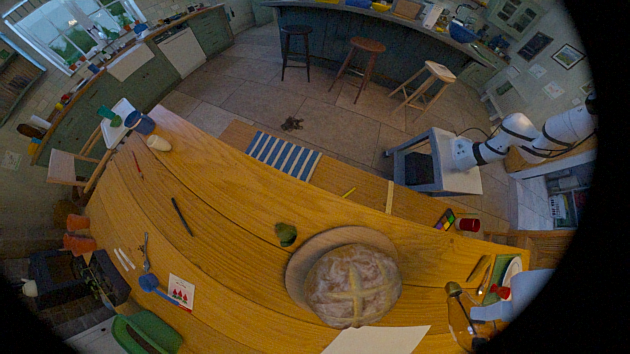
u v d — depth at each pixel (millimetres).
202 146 363
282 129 1218
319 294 105
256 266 198
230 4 2101
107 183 308
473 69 1143
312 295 109
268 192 287
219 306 133
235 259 207
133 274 149
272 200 277
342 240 201
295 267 181
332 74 1580
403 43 858
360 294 87
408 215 411
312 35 1292
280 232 228
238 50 2171
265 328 98
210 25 1649
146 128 387
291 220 251
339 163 588
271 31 2597
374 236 194
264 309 133
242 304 140
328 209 255
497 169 602
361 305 72
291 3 841
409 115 1174
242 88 1564
